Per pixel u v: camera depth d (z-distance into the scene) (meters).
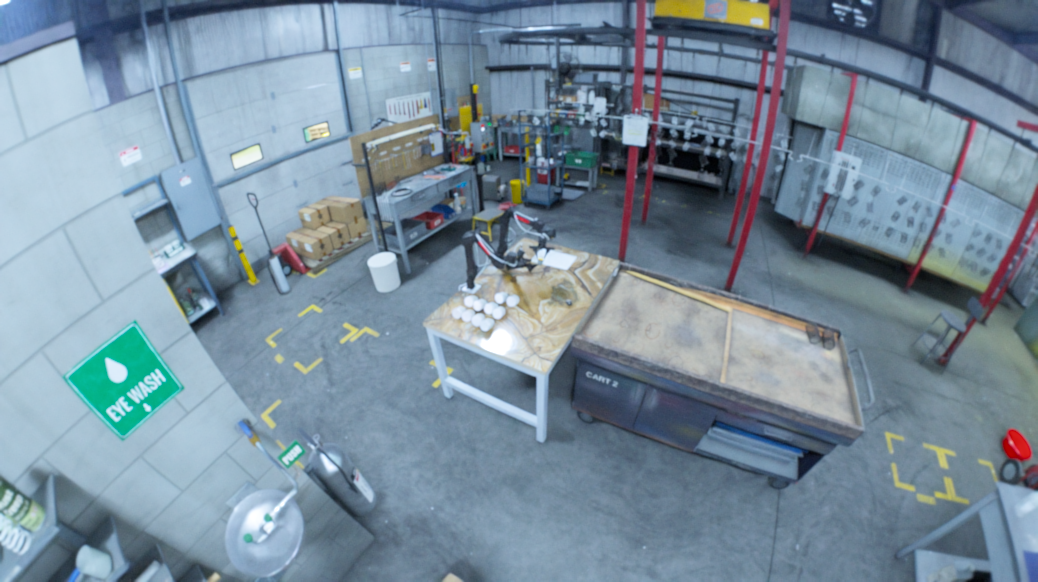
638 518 1.749
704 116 5.740
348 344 3.032
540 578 1.508
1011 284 3.214
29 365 0.301
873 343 2.673
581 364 1.957
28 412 0.292
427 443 2.225
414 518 1.788
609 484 1.948
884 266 3.990
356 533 1.506
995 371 1.950
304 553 1.188
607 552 1.603
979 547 0.839
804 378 1.505
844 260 4.118
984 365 2.070
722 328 1.871
